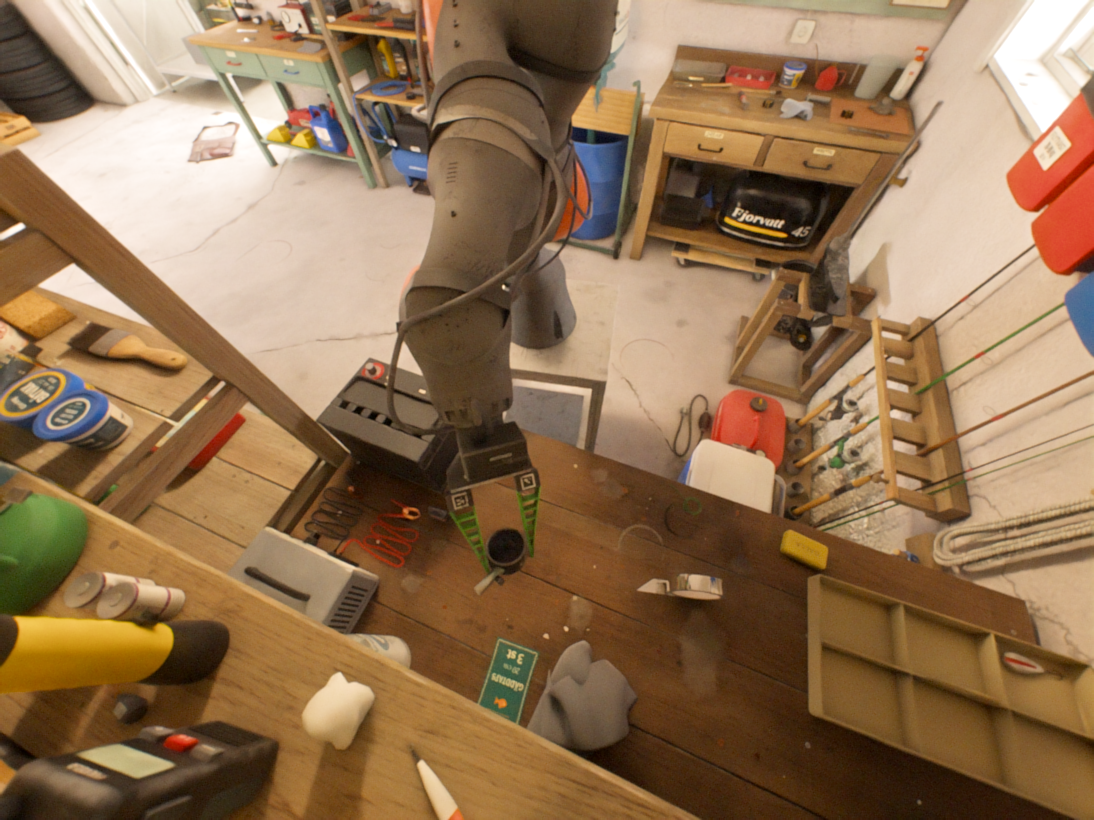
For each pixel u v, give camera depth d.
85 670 0.228
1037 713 0.552
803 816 0.569
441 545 0.784
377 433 0.734
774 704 0.640
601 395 1.104
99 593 0.301
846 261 1.607
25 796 0.178
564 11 0.415
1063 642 0.665
